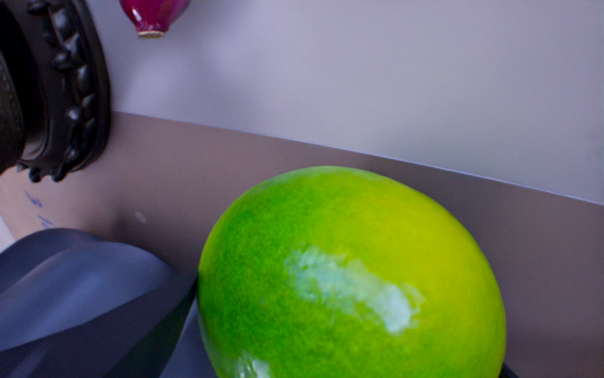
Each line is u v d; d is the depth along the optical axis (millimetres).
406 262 84
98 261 162
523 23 89
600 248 111
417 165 123
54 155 172
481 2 90
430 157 120
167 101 149
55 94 147
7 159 150
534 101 98
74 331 70
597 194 104
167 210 186
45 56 137
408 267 83
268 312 84
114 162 182
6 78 133
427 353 81
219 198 166
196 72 137
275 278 85
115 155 179
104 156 183
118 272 161
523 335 143
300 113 130
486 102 104
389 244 85
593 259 114
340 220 88
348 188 94
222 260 95
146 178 179
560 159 103
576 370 142
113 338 73
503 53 95
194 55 133
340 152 131
